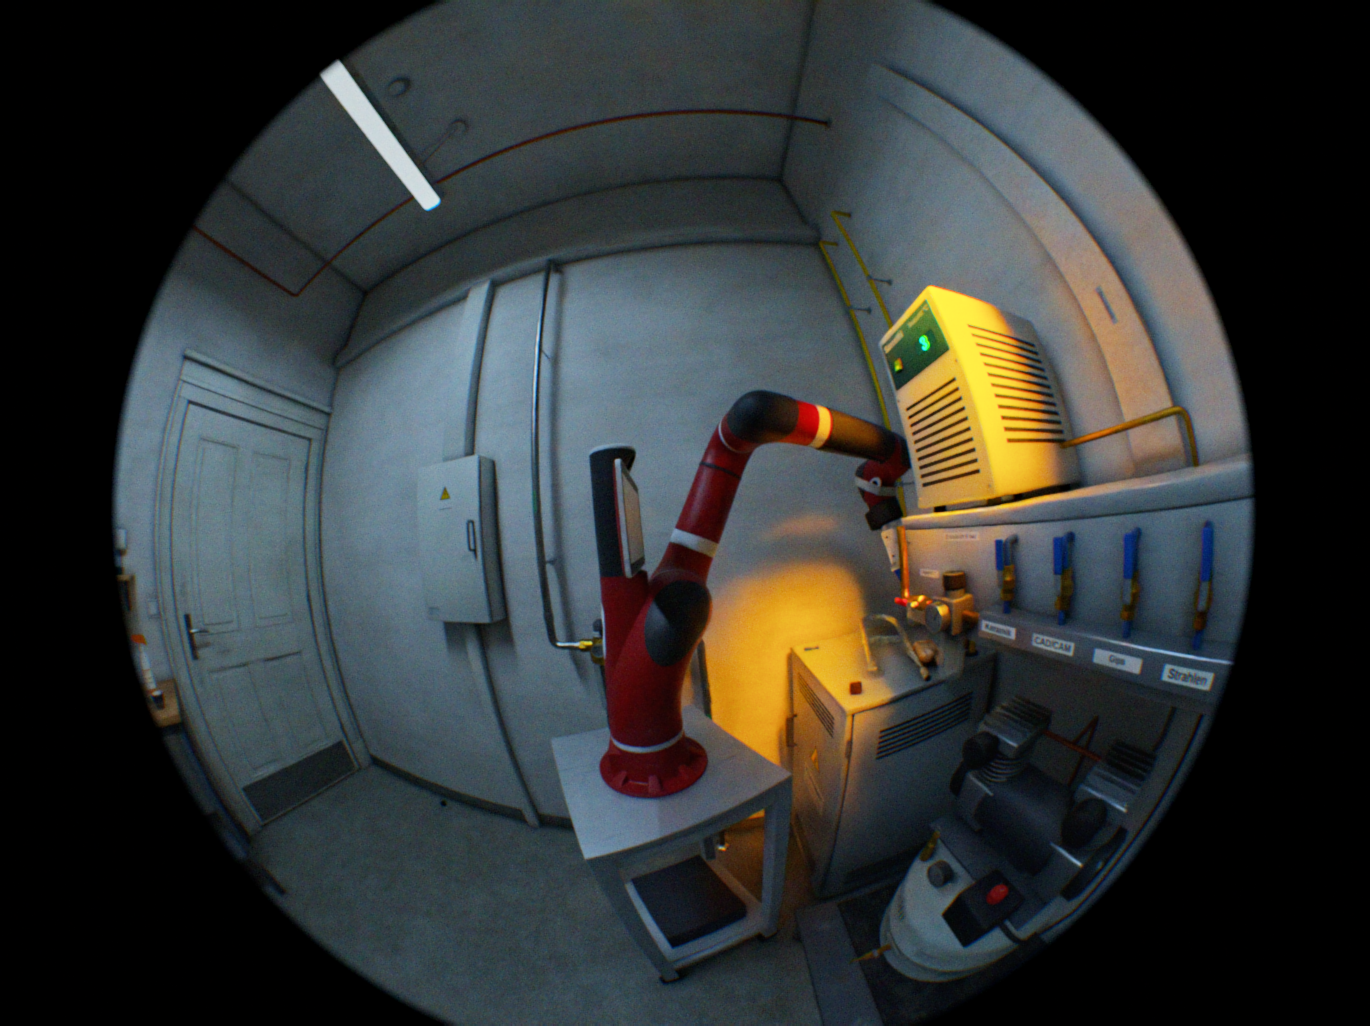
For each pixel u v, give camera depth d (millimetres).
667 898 446
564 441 1105
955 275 502
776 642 1024
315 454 1108
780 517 1058
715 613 1040
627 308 1145
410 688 1047
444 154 628
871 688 592
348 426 1176
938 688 531
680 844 321
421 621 1071
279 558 814
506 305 1176
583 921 439
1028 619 197
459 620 958
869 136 459
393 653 1063
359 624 1081
